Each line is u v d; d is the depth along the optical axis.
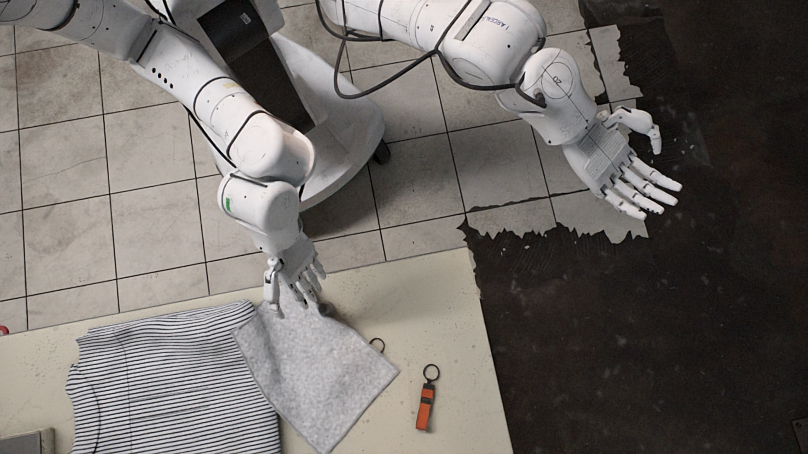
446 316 1.040
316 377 1.003
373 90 0.685
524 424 1.847
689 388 1.873
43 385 1.011
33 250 1.970
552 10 2.181
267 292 0.805
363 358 1.008
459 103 2.095
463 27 0.633
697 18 2.176
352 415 0.998
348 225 1.992
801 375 1.883
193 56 0.817
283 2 2.186
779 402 1.864
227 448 0.957
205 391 0.990
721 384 1.877
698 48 2.149
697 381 1.878
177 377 0.997
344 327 1.017
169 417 0.982
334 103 1.690
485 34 0.615
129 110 2.088
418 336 1.031
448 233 1.987
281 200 0.725
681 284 1.951
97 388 0.996
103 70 2.122
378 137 1.775
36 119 2.077
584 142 0.693
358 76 2.118
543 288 1.952
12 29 2.158
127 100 2.095
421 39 0.697
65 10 0.712
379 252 1.971
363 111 1.684
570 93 0.635
